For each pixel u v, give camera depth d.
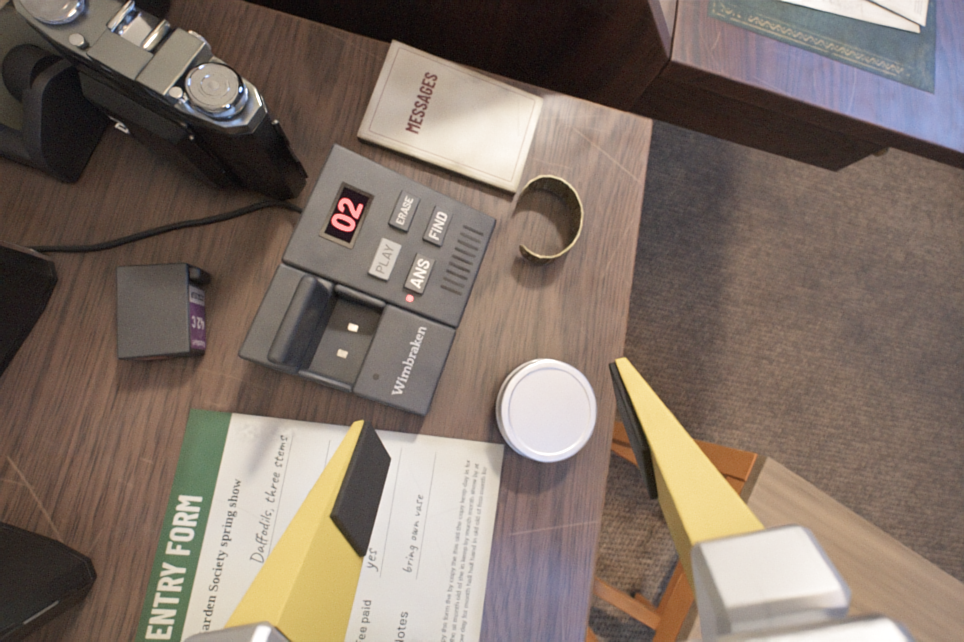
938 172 1.457
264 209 0.317
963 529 1.298
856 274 1.343
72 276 0.289
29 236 0.287
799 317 1.285
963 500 1.311
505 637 0.310
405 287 0.297
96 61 0.216
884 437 1.287
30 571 0.239
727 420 1.200
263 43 0.332
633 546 1.108
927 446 1.311
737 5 0.421
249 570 0.286
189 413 0.291
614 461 1.126
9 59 0.248
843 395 1.279
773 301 1.275
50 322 0.283
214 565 0.282
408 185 0.306
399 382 0.294
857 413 1.280
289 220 0.319
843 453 1.255
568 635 0.319
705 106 0.483
